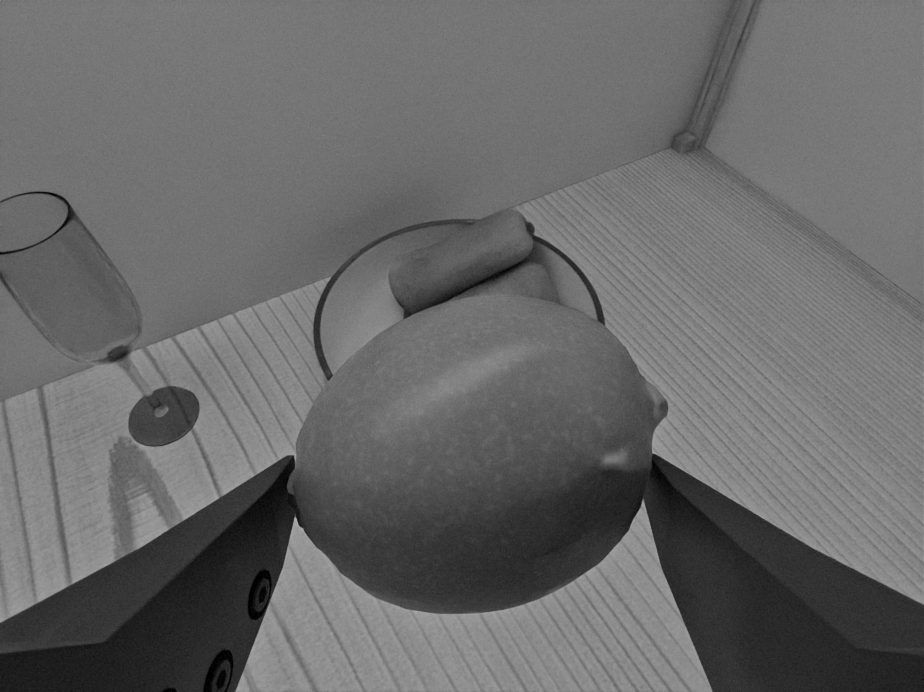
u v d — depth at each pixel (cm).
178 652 8.3
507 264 50.1
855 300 58.3
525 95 56.5
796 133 62.5
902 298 58.4
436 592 9.7
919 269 56.9
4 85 36.0
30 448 49.0
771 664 8.1
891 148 54.9
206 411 51.1
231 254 52.8
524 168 63.5
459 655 39.6
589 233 64.3
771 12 59.9
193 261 51.4
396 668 39.2
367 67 46.6
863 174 58.1
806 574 7.9
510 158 61.4
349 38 44.3
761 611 8.2
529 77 55.2
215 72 41.4
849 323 56.6
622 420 9.5
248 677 38.9
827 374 53.1
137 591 7.8
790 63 60.2
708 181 69.6
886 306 57.8
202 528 9.4
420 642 40.1
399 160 54.6
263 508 10.6
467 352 9.4
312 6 41.4
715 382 52.6
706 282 59.9
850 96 56.3
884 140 55.2
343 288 51.6
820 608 7.2
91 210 43.9
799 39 58.5
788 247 62.9
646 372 53.3
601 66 58.6
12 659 5.7
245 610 10.1
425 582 9.5
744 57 64.4
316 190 52.4
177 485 47.0
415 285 50.9
